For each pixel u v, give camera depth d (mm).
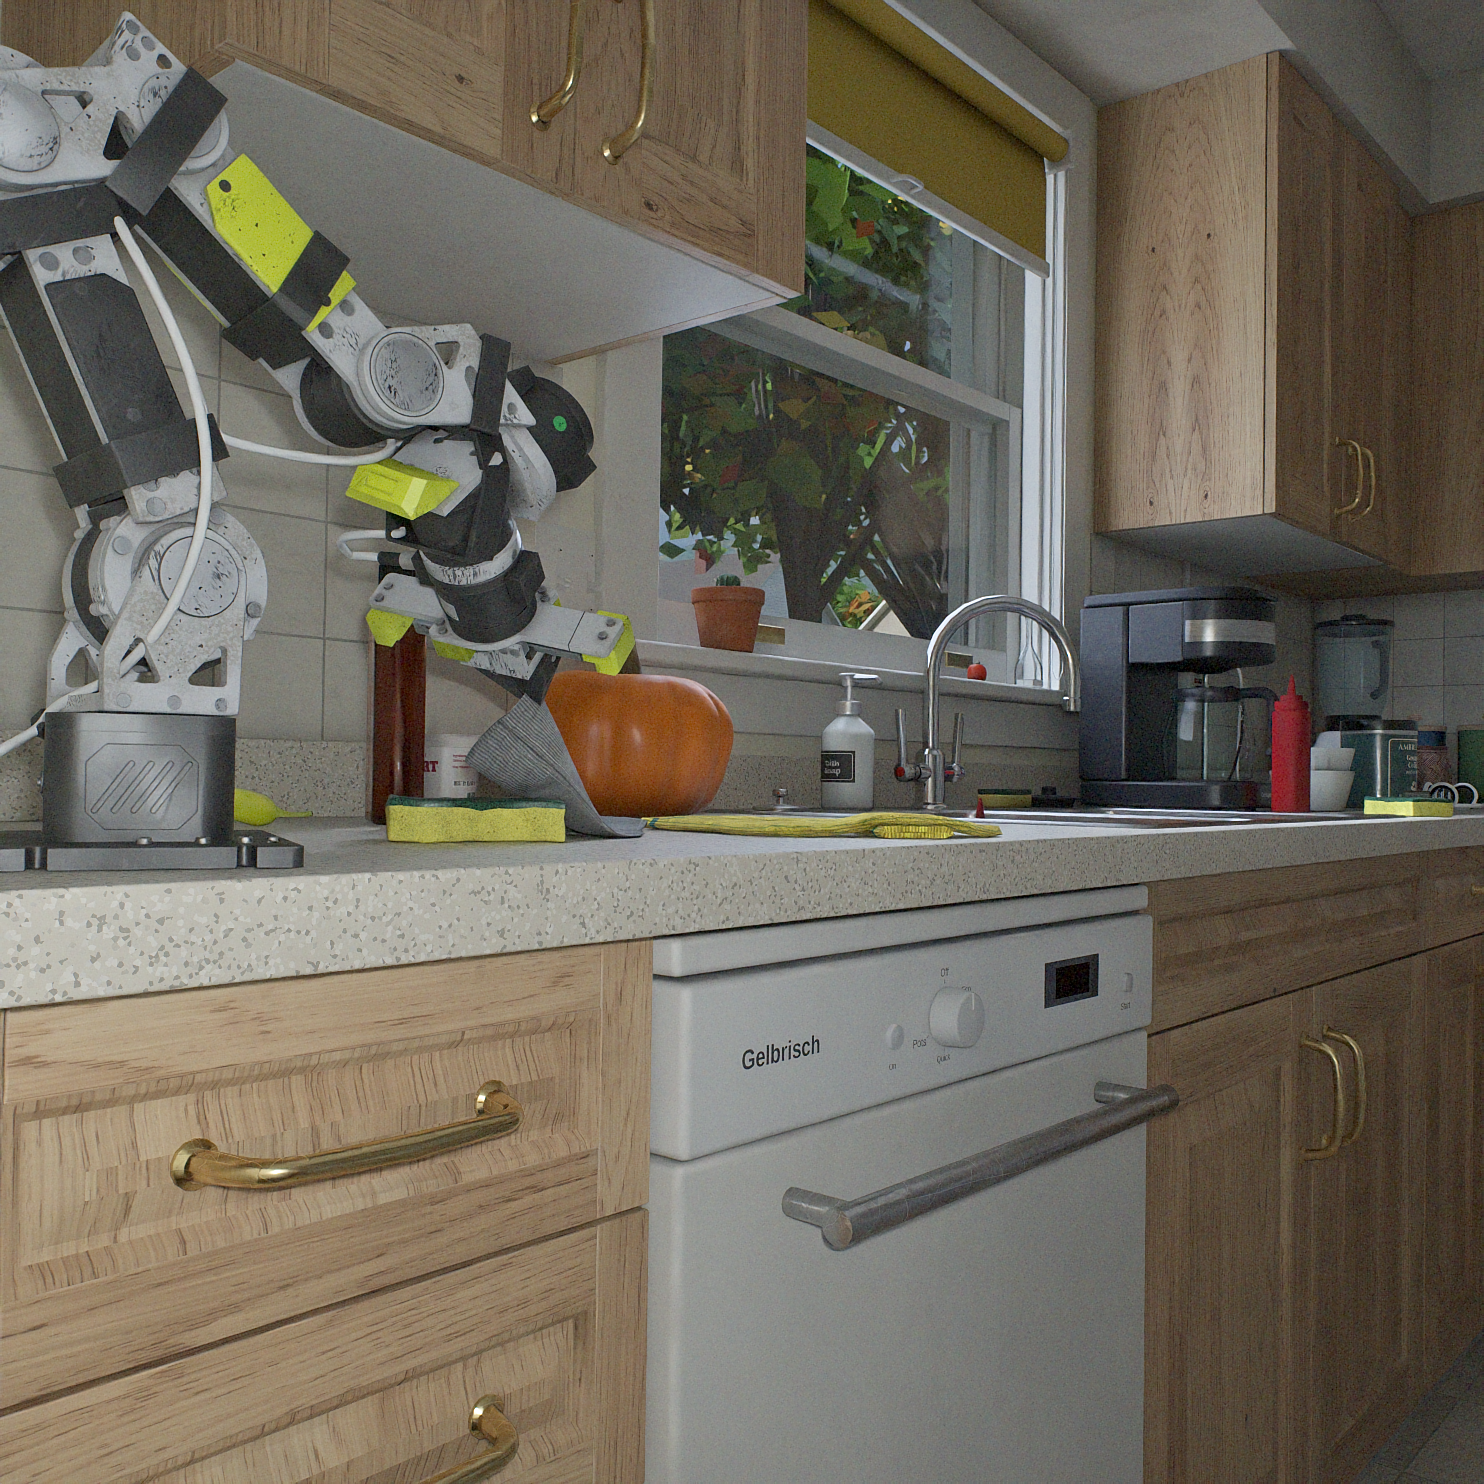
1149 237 2390
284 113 929
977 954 982
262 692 1228
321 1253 603
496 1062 683
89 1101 529
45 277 597
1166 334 2365
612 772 1234
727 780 1678
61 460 1096
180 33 873
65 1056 520
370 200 1068
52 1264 522
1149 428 2382
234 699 643
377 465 713
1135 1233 1185
